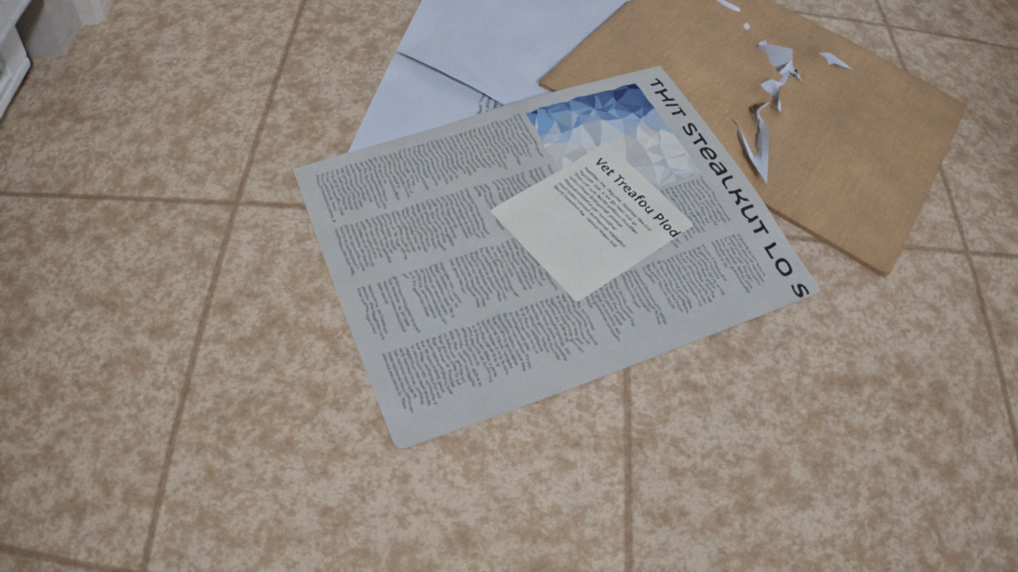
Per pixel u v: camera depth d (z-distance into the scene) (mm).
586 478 450
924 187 574
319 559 420
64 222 540
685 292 520
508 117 597
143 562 413
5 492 428
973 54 677
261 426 462
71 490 433
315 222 543
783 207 557
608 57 635
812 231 547
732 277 527
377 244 534
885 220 554
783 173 574
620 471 453
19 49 571
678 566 423
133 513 428
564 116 598
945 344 503
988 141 612
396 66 629
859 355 497
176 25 659
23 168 567
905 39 680
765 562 423
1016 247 551
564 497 444
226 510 433
